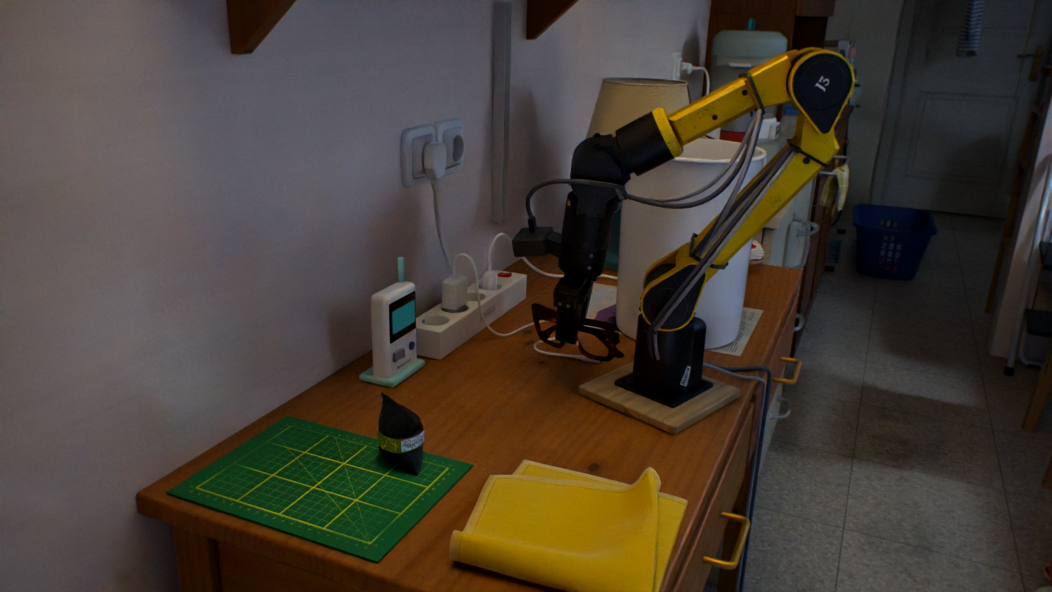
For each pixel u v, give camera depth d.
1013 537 2.121
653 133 0.892
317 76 0.941
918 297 3.924
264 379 0.941
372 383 1.034
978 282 4.175
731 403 1.009
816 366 3.115
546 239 0.987
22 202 0.643
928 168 5.600
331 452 0.867
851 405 2.811
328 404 0.977
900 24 5.317
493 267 1.466
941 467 2.440
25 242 0.651
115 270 0.732
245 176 0.861
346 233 1.041
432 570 0.695
